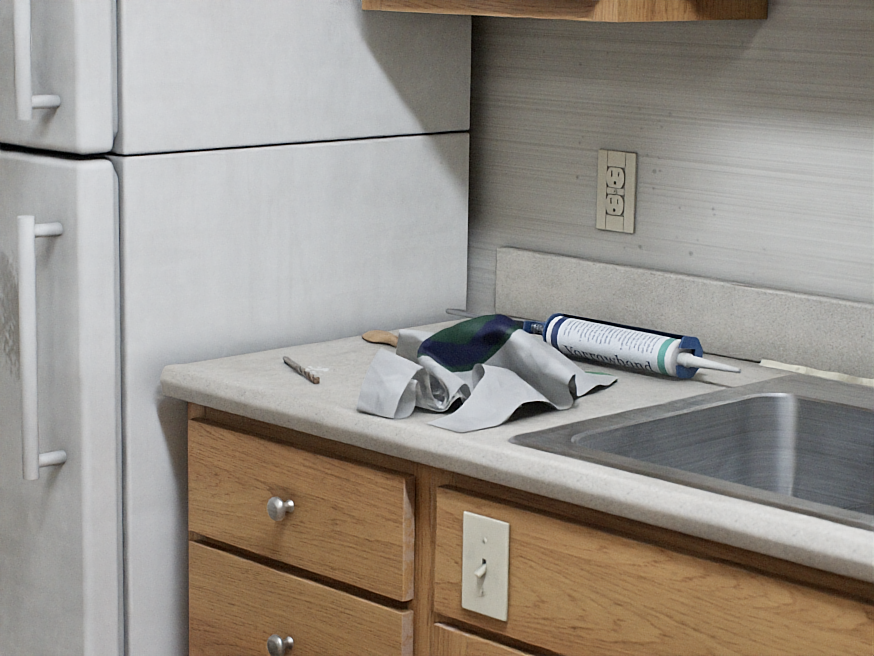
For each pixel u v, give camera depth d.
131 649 2.811
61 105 2.658
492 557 2.356
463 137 3.118
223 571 2.720
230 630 2.724
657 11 2.616
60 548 2.778
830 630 2.042
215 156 2.793
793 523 2.046
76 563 2.755
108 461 2.739
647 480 2.198
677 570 2.172
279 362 2.786
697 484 2.175
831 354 2.742
